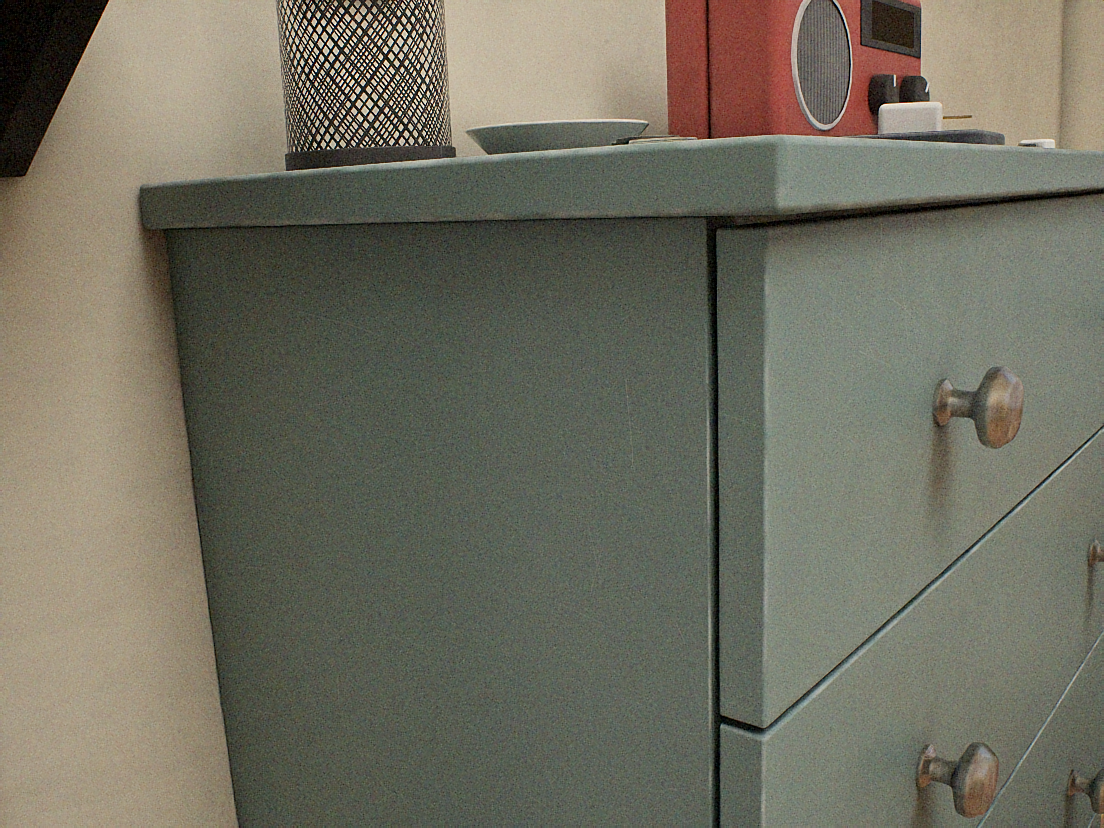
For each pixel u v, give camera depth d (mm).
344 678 479
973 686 525
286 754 526
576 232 345
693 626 345
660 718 362
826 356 343
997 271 483
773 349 313
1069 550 671
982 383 413
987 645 537
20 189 450
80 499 487
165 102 499
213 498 522
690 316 323
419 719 449
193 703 547
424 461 414
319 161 463
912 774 463
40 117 413
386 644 454
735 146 289
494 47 673
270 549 498
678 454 336
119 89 480
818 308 334
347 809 500
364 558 452
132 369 501
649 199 310
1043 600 628
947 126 1341
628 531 355
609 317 343
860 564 385
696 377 326
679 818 365
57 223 464
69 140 464
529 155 336
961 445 466
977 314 465
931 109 581
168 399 518
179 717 541
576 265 347
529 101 705
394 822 477
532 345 366
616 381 346
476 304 380
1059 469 628
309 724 506
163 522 523
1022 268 516
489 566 402
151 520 517
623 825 384
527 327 366
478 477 397
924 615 450
